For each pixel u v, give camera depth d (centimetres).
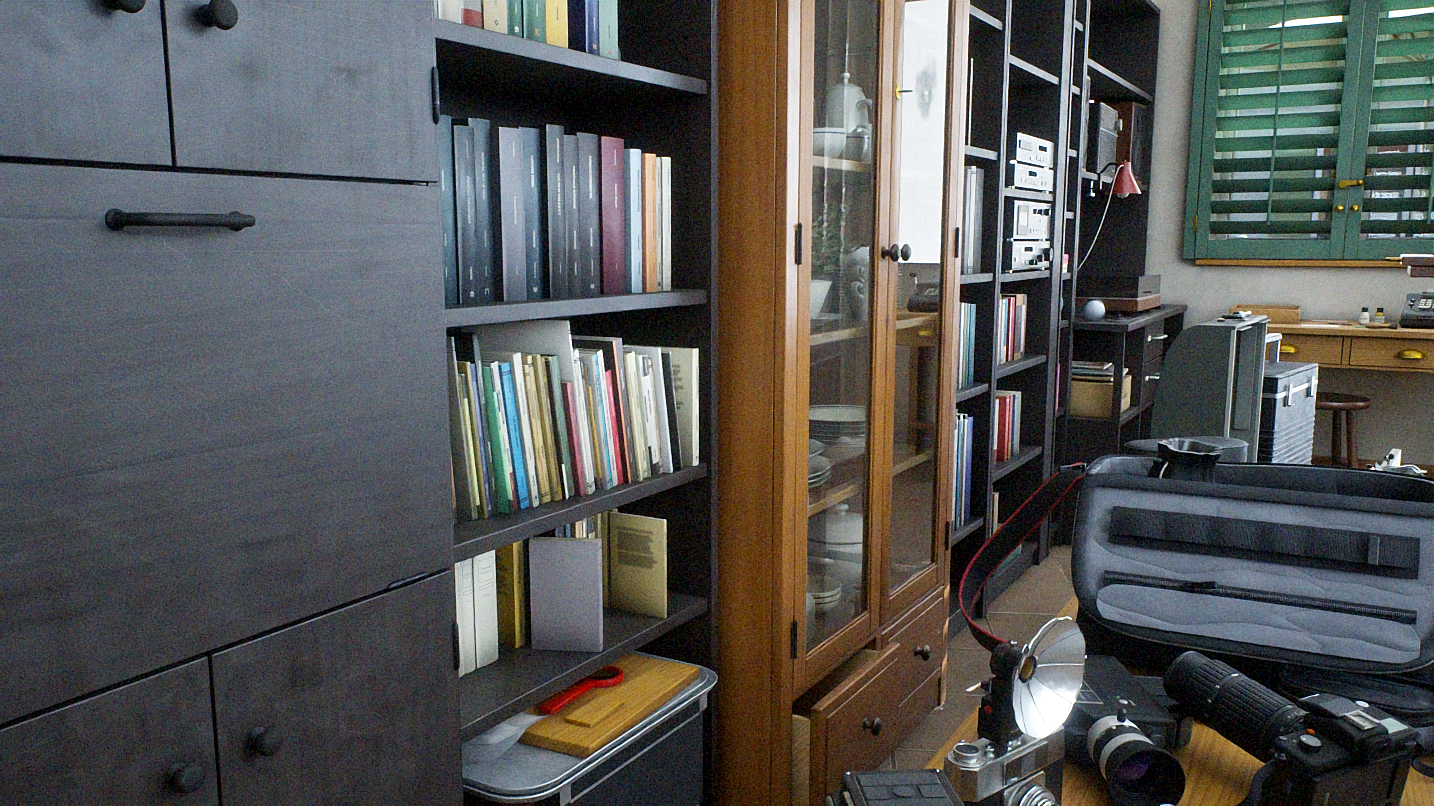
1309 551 135.0
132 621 93.3
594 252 155.3
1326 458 453.5
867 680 202.4
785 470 178.4
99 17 86.9
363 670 115.7
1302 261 456.2
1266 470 158.4
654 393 166.6
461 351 139.7
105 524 90.6
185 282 95.0
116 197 89.2
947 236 236.0
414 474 119.7
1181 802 115.7
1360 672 129.5
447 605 125.6
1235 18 457.6
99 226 88.2
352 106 108.7
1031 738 107.2
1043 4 342.9
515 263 141.0
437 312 120.7
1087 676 132.7
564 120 182.1
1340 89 439.6
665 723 172.6
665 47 172.2
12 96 81.9
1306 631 132.3
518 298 142.0
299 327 105.4
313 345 106.9
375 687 117.3
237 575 101.7
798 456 182.0
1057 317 363.6
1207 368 203.0
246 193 99.4
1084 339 418.4
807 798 189.2
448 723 127.3
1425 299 419.2
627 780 165.3
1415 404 445.2
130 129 89.8
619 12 175.7
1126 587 142.5
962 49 234.2
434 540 123.0
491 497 143.5
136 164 90.6
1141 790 115.1
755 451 180.3
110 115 88.3
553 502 151.3
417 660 122.3
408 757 122.3
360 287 111.3
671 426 170.5
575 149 149.3
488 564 151.7
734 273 177.9
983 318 304.3
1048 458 368.3
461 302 134.3
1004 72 293.0
